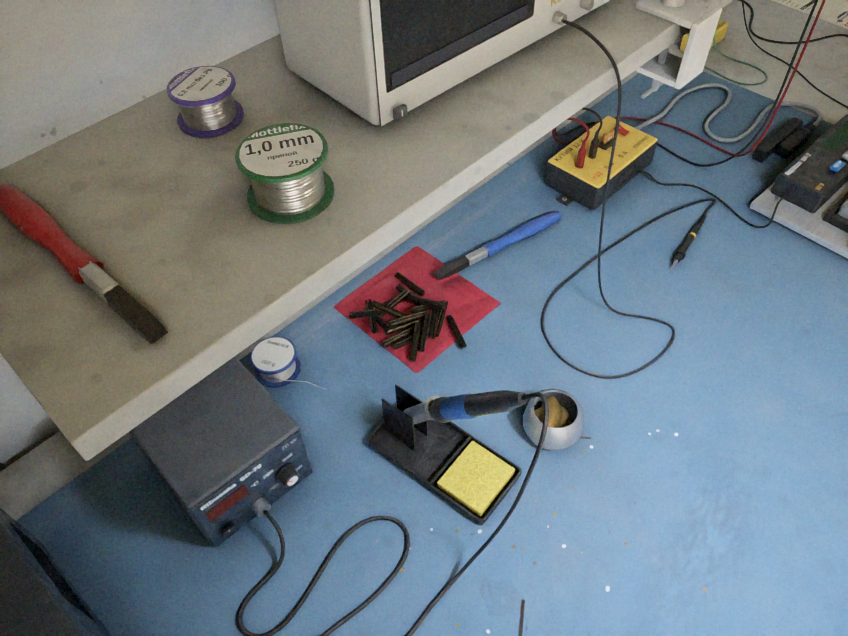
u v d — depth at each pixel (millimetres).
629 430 759
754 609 638
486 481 710
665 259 920
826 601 640
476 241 952
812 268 902
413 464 738
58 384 407
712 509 699
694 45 649
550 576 662
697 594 648
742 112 1120
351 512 709
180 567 679
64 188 521
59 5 564
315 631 637
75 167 536
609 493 714
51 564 635
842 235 917
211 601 657
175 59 663
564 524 694
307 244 475
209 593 662
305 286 456
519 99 576
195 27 660
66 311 443
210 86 543
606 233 954
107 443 402
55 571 628
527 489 719
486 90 585
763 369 804
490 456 728
